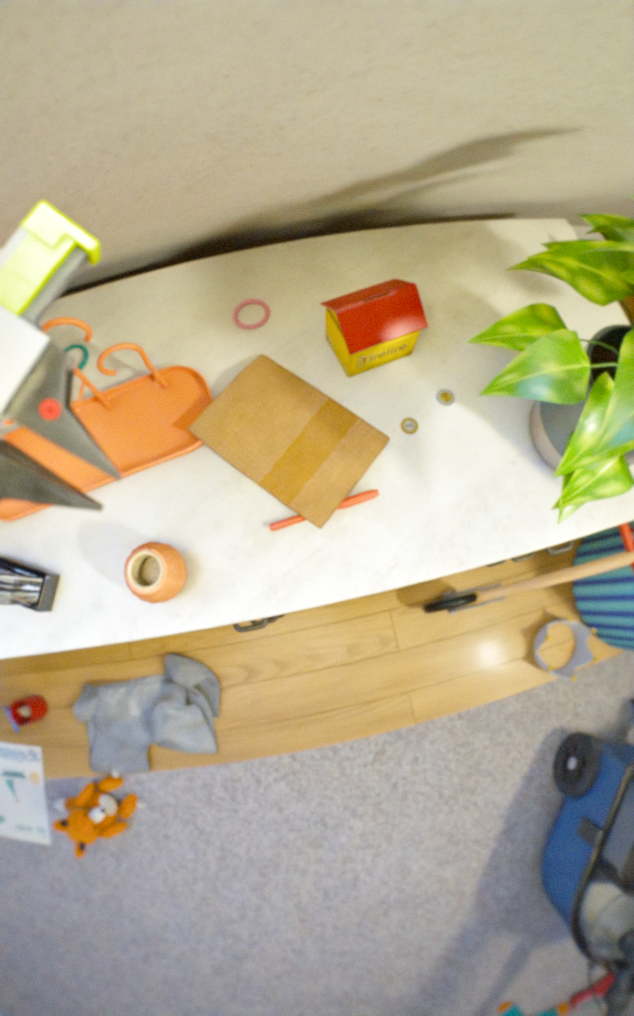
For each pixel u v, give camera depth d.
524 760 0.908
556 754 0.901
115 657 0.988
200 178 0.346
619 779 0.674
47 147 0.211
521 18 0.154
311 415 0.507
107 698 0.910
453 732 0.935
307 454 0.496
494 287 0.574
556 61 0.195
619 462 0.303
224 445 0.494
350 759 0.921
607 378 0.289
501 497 0.485
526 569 1.046
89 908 0.786
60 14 0.110
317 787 0.902
